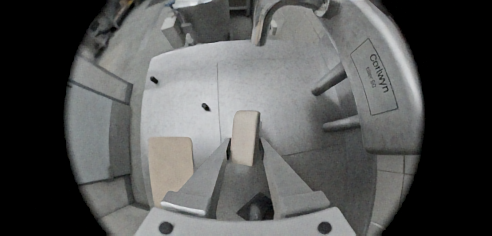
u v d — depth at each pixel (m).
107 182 0.644
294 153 0.244
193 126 0.263
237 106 0.261
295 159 0.253
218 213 0.225
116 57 1.316
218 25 0.805
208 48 0.306
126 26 1.505
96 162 0.551
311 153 0.256
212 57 0.299
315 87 0.251
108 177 0.642
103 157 0.644
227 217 0.223
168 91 0.279
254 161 0.130
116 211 0.605
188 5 0.528
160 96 0.276
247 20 1.420
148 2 1.692
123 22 1.562
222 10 0.696
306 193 0.055
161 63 0.296
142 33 1.407
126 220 0.549
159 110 0.269
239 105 0.262
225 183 0.240
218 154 0.107
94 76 0.598
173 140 0.252
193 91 0.279
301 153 0.256
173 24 0.616
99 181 0.551
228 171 0.246
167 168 0.239
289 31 0.524
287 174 0.077
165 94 0.277
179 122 0.264
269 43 0.313
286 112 0.261
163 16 1.486
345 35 0.059
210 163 0.092
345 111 0.259
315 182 0.242
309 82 0.278
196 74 0.289
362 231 0.134
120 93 0.993
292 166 0.250
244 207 0.225
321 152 0.256
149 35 1.381
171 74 0.289
